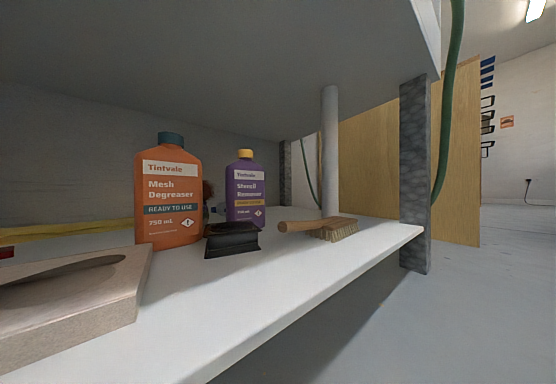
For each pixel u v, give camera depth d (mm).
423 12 252
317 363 168
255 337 88
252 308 106
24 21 231
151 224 198
